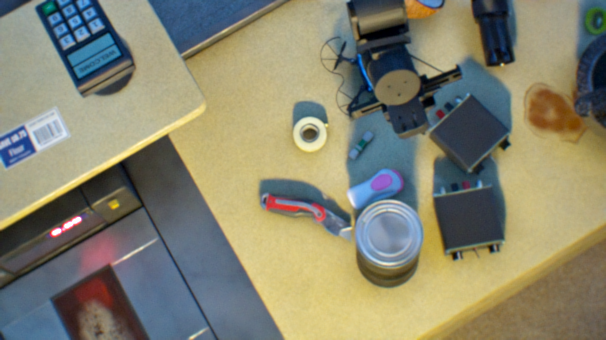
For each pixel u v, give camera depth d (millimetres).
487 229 1816
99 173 1800
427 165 1901
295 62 1977
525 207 1866
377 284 1833
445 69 1953
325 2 2009
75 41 1608
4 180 1719
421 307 1827
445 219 1827
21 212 1704
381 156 1912
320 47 1983
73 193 1793
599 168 1878
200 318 1847
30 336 1858
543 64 1942
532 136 1903
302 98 1955
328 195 1897
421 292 1834
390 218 1677
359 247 1665
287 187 1906
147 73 1758
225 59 1988
